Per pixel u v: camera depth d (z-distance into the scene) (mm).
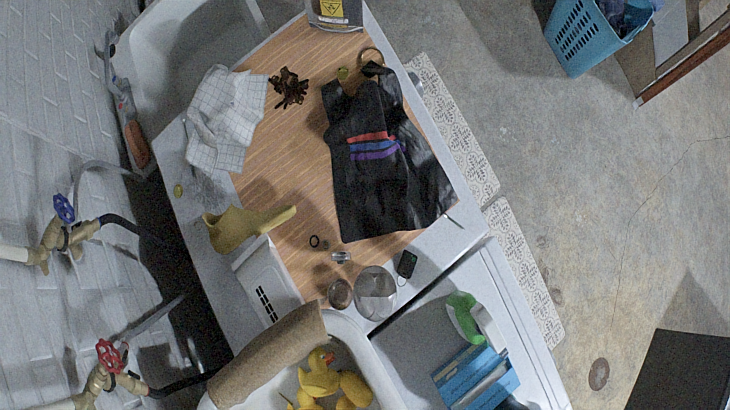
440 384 796
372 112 885
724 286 1869
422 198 936
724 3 2150
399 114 947
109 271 784
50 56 770
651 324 1856
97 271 731
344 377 808
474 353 817
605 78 2024
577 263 1903
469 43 2036
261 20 1143
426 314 918
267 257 873
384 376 608
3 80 519
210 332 1215
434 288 925
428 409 892
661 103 2013
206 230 939
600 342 1853
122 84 1090
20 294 438
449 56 2027
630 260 1902
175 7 1233
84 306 634
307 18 1001
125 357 569
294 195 948
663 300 1871
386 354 908
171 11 1232
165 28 1270
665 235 1916
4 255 386
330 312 659
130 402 646
